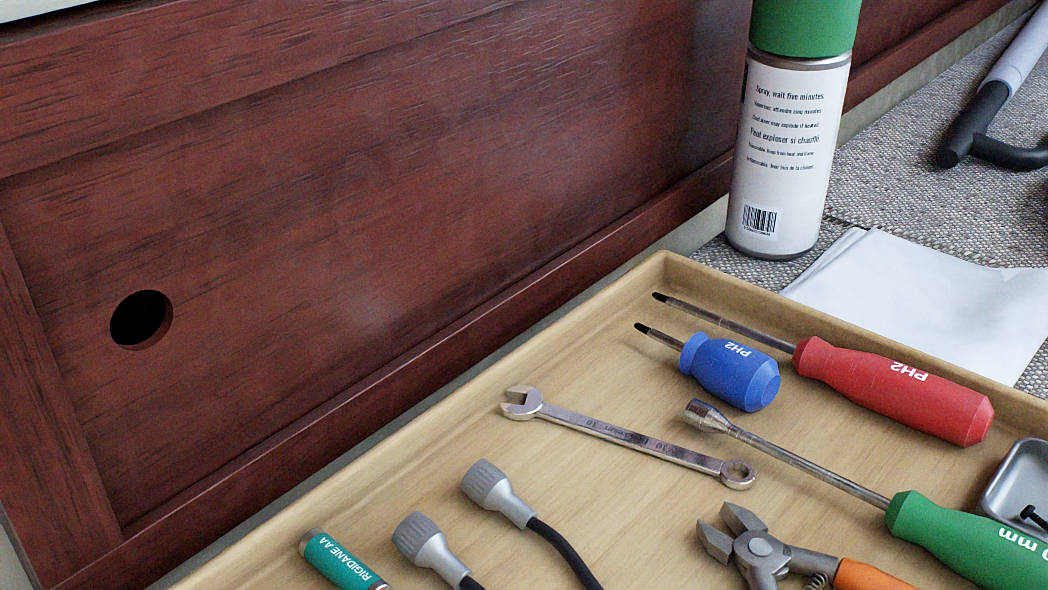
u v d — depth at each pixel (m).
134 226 0.348
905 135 0.819
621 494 0.451
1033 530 0.423
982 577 0.391
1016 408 0.477
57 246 0.328
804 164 0.599
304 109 0.388
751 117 0.599
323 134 0.401
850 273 0.615
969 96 0.892
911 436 0.482
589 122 0.551
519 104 0.495
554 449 0.479
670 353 0.546
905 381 0.478
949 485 0.452
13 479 0.338
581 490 0.454
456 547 0.425
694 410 0.478
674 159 0.646
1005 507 0.435
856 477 0.458
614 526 0.434
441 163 0.465
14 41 0.284
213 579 0.392
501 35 0.464
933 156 0.781
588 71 0.531
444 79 0.445
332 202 0.419
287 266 0.413
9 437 0.331
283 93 0.378
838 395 0.510
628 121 0.583
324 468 0.505
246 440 0.433
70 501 0.360
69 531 0.365
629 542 0.426
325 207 0.417
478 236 0.510
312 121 0.394
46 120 0.300
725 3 0.621
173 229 0.362
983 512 0.419
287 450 0.443
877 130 0.829
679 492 0.452
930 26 0.943
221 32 0.336
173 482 0.409
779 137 0.591
